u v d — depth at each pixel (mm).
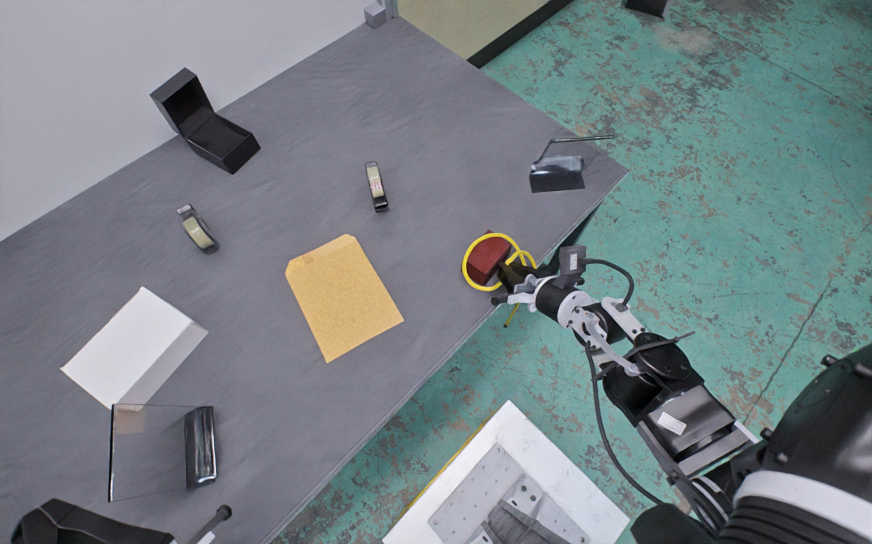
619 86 1957
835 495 167
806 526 169
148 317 626
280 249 742
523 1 1894
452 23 1635
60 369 645
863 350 212
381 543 1162
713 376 1379
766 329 1453
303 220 769
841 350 1425
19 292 699
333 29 961
